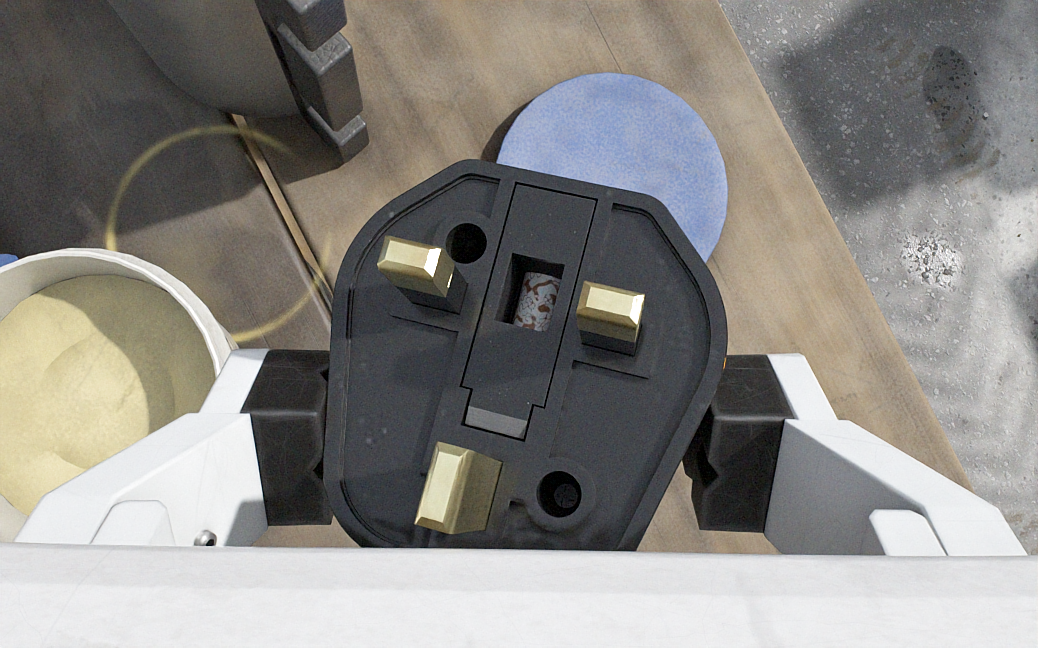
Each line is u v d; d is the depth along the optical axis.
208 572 0.075
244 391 0.113
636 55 0.494
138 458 0.100
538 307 0.120
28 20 0.466
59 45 0.467
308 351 0.122
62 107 0.464
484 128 0.483
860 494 0.099
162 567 0.075
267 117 0.472
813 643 0.068
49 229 0.458
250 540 0.115
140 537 0.089
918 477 0.097
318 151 0.474
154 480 0.098
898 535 0.089
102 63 0.468
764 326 0.486
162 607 0.071
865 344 0.490
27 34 0.466
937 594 0.072
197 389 0.396
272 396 0.112
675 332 0.110
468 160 0.117
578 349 0.110
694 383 0.109
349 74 0.365
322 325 0.466
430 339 0.114
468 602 0.071
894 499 0.095
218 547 0.079
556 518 0.106
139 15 0.364
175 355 0.399
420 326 0.115
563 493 0.122
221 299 0.463
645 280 0.112
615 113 0.478
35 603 0.071
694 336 0.110
